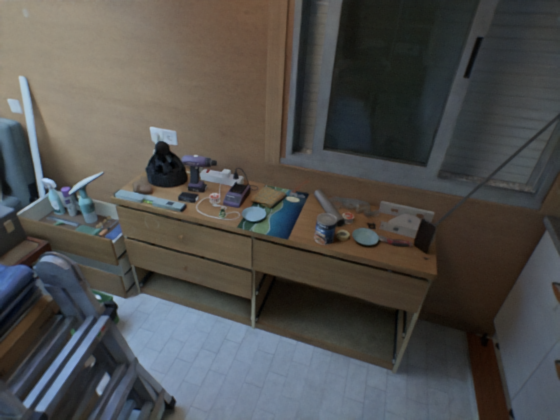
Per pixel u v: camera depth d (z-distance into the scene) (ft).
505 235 5.925
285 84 5.771
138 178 6.846
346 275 5.516
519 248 5.967
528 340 5.477
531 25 4.830
